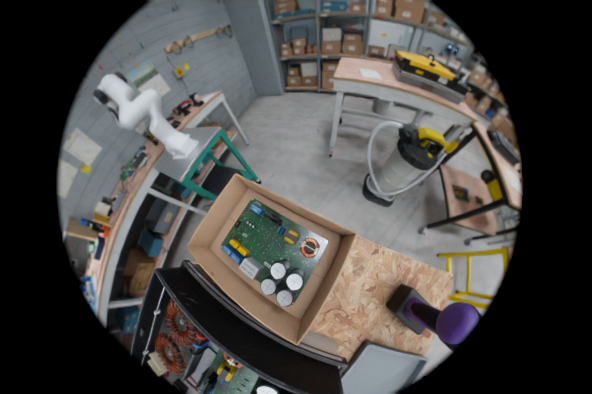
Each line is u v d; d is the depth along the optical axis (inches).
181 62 35.49
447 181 25.13
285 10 38.85
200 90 50.95
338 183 46.66
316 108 71.93
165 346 3.81
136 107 12.77
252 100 90.99
